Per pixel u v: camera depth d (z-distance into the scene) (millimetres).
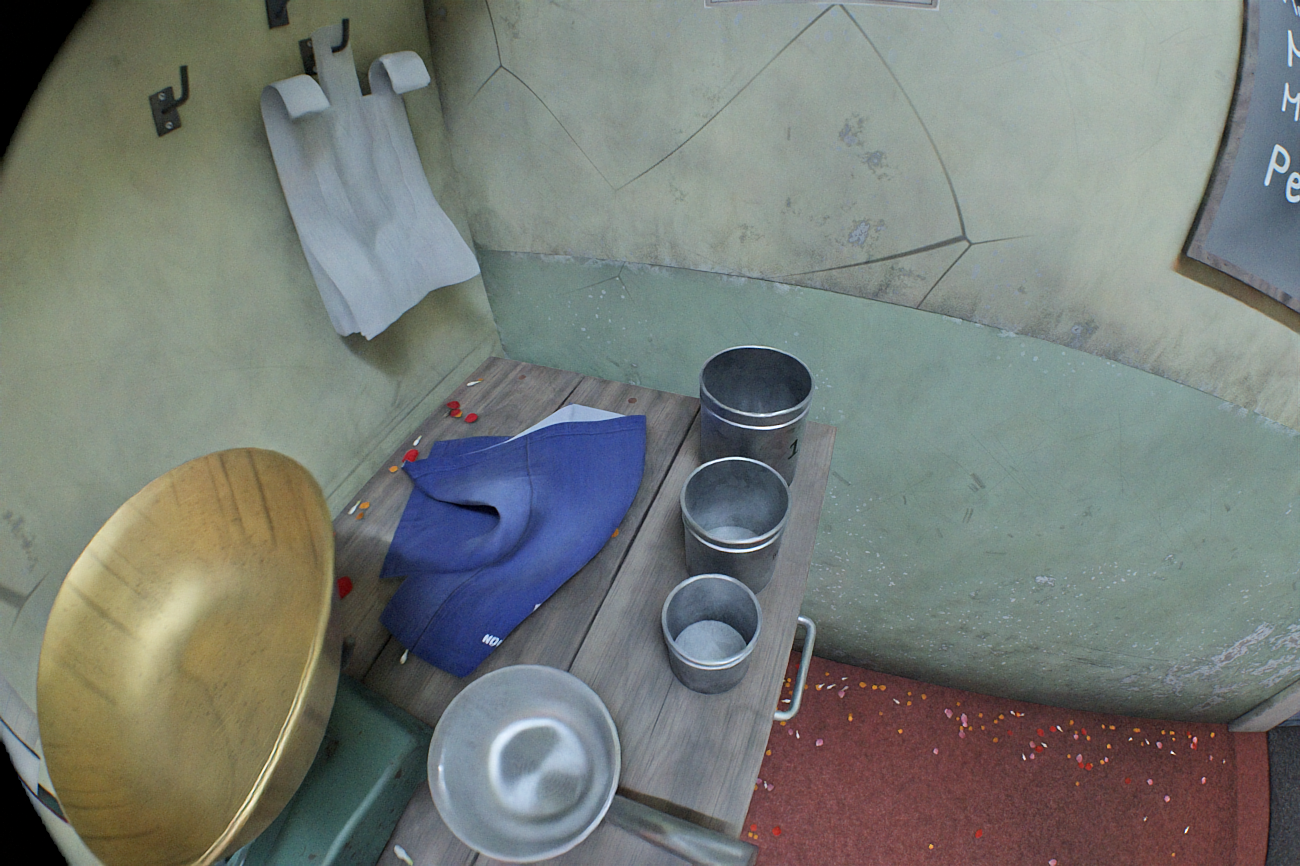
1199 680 756
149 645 191
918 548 764
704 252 539
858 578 874
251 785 161
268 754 175
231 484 232
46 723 86
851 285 508
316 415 457
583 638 403
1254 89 187
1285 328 312
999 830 817
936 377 547
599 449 530
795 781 949
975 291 461
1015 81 313
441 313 611
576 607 420
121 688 160
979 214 407
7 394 128
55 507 185
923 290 482
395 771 264
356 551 454
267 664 210
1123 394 462
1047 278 420
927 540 744
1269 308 313
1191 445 459
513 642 394
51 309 160
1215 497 484
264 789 110
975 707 1035
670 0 357
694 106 427
